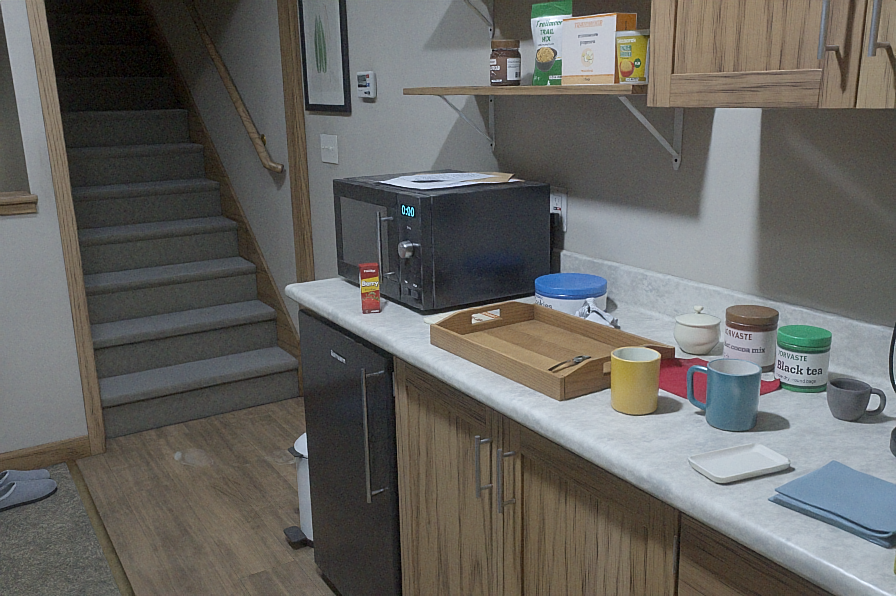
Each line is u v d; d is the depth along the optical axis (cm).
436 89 223.9
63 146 317.6
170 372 387.4
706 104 139.7
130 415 366.3
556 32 198.1
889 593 91.5
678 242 190.9
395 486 200.8
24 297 322.6
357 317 202.2
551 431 138.1
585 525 140.4
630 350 144.5
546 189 212.9
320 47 337.1
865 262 153.4
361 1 303.7
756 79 130.9
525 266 214.5
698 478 117.5
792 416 138.2
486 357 163.1
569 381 146.6
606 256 212.2
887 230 149.1
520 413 145.1
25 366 327.8
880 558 97.7
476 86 230.0
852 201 153.8
